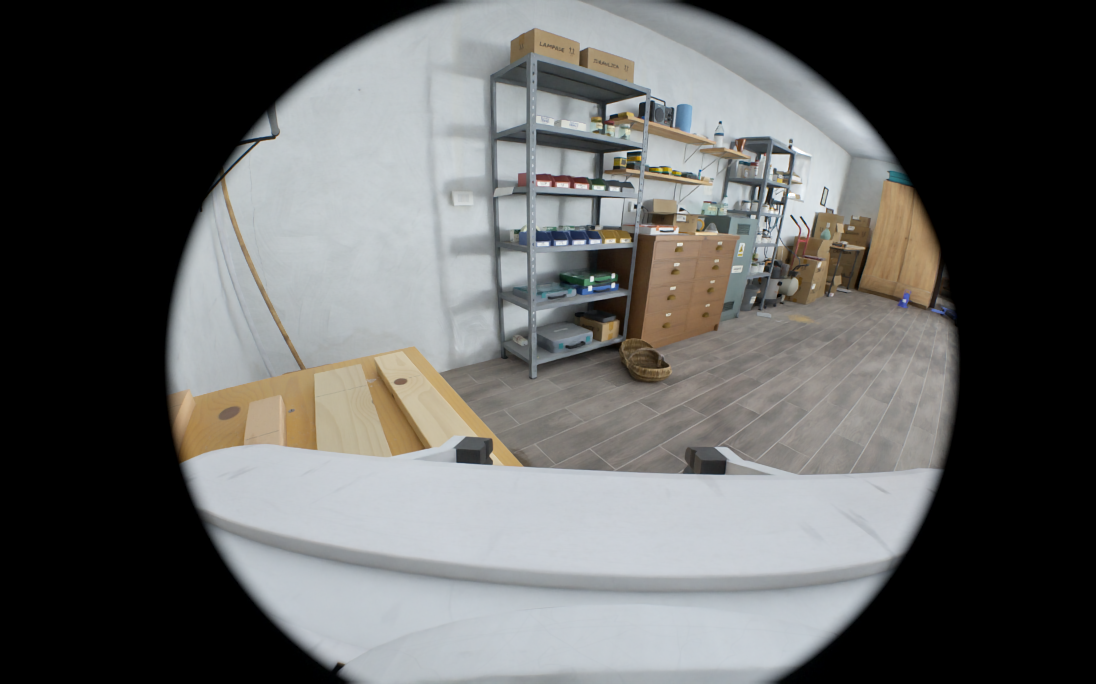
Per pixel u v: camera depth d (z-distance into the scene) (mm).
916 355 2795
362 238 1684
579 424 1754
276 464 70
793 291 4061
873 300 4887
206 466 63
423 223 1838
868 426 1756
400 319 1969
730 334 3088
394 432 342
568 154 2185
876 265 5146
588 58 1642
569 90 1944
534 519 57
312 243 1555
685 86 2514
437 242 1922
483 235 2069
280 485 61
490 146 1878
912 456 1494
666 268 2369
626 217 2696
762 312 3826
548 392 2043
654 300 2425
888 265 4989
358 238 1673
